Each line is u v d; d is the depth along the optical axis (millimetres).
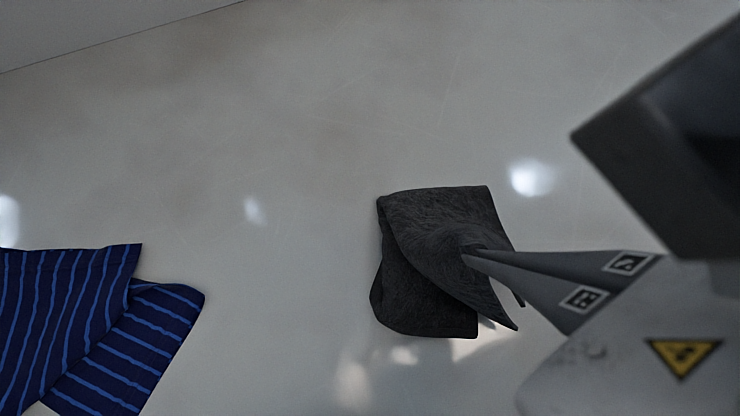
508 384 352
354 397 352
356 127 454
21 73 502
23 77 499
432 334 364
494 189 420
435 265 310
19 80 498
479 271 273
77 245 415
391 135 449
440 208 389
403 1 522
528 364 357
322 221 414
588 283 165
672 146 69
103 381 363
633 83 462
